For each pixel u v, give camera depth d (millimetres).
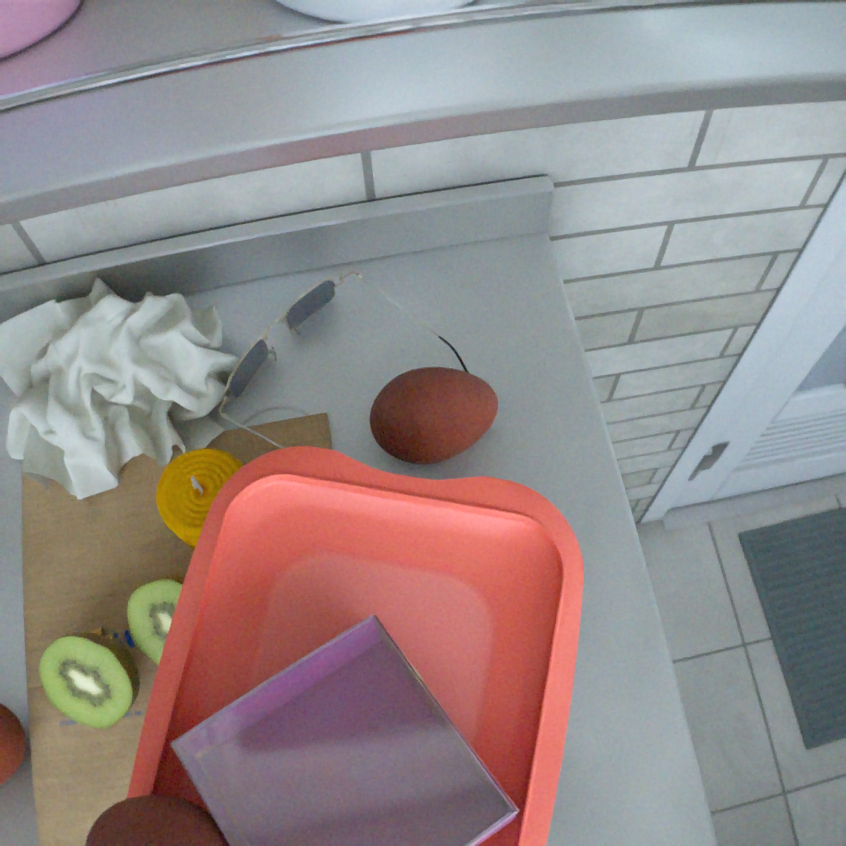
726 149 578
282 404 560
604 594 507
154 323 527
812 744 1267
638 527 1421
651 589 508
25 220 510
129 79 224
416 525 411
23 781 464
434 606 400
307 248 577
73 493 530
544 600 393
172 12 279
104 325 513
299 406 559
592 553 517
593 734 474
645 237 666
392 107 256
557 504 530
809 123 562
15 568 517
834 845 1206
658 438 1083
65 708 454
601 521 525
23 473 538
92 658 449
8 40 266
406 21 227
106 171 250
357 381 566
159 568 512
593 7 231
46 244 536
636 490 1265
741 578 1383
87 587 507
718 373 933
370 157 529
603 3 231
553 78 261
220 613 393
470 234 598
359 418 555
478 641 393
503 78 261
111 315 512
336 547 411
